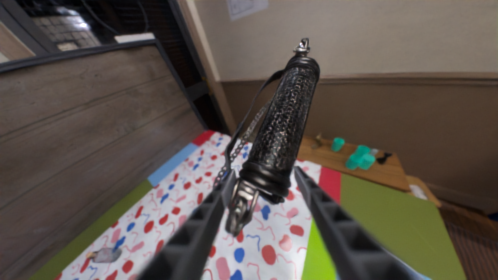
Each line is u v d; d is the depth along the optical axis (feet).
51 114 1.179
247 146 2.341
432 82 1.800
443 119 2.030
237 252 1.156
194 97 3.405
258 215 1.380
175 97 2.266
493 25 1.247
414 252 0.935
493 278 1.852
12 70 0.939
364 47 1.960
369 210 1.221
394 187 2.253
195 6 2.843
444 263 0.852
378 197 1.294
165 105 2.149
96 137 1.509
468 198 2.606
